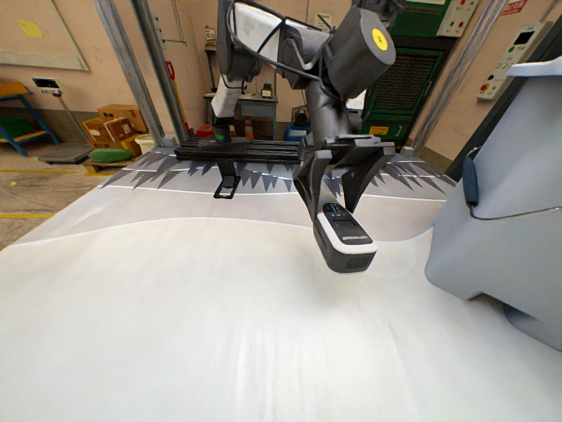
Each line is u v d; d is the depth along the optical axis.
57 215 0.433
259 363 0.243
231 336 0.265
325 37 0.254
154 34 1.293
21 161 2.354
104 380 0.223
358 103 0.649
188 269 0.343
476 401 0.228
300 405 0.216
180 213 0.464
